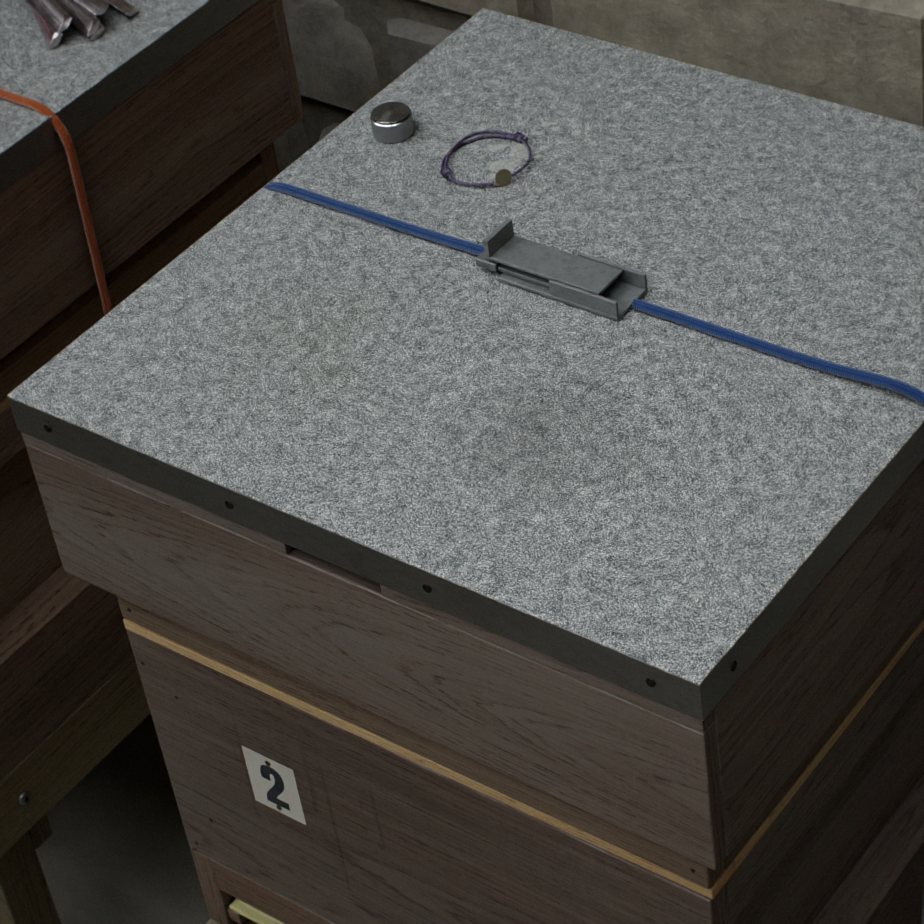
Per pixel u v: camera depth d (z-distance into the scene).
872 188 1.605
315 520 1.425
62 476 1.569
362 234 1.633
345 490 1.442
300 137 2.451
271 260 1.623
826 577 1.387
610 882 1.504
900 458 1.417
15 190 1.786
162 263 1.975
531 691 1.393
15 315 1.827
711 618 1.328
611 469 1.428
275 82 1.986
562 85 1.741
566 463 1.437
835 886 1.683
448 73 1.770
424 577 1.388
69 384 1.549
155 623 1.655
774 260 1.559
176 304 1.599
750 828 1.465
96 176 1.850
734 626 1.321
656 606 1.339
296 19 2.349
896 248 1.554
